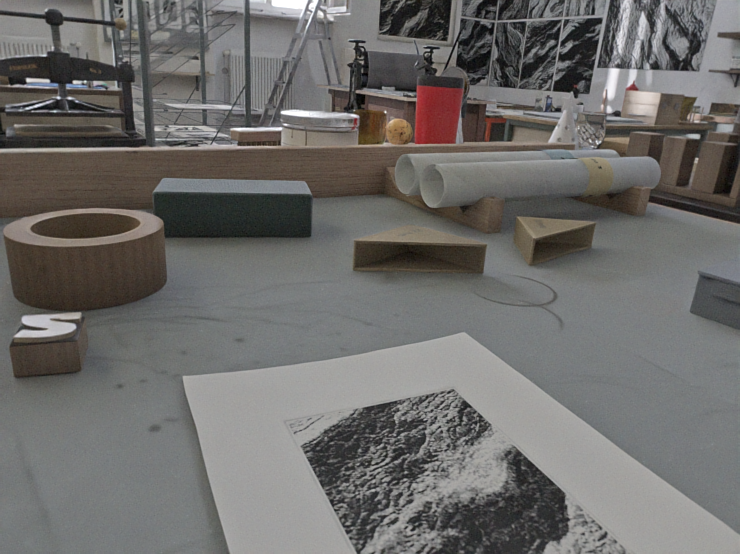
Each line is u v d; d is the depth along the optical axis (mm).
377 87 4803
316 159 778
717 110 4935
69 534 216
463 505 242
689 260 616
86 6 4986
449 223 706
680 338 421
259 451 266
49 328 324
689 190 975
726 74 4872
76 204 644
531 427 299
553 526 234
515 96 6964
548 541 227
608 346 401
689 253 643
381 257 547
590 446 283
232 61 5668
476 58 7107
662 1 5262
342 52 6161
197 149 694
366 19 6204
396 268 523
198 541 217
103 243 397
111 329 379
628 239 685
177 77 5416
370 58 4695
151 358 346
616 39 5709
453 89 967
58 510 227
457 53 6941
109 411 292
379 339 389
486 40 7099
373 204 780
